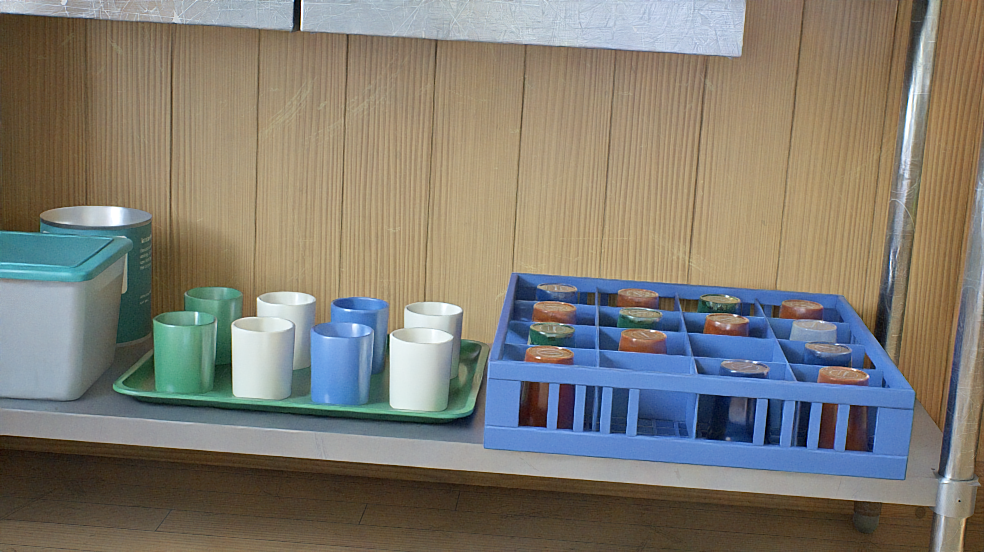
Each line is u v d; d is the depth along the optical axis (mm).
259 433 1764
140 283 2080
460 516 2174
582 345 1949
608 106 2174
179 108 2221
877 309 2132
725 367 1819
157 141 2235
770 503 2276
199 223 2258
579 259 2227
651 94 2166
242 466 2326
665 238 2211
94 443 2335
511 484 2300
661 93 2164
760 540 2147
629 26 1591
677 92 2162
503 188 2212
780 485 1731
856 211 2181
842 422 1692
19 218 2277
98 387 1882
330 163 2223
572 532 2138
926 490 1719
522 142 2195
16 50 2220
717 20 1583
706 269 2216
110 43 2208
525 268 2236
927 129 2148
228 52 2198
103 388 1879
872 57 2132
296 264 2261
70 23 2205
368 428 1781
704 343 1937
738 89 2155
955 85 2132
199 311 1980
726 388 1692
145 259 2085
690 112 2167
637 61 2157
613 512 2224
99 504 2143
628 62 2158
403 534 2096
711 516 2230
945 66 2127
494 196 2216
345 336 1900
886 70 2134
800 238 2196
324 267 2258
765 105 2157
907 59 2050
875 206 2178
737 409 1830
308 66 2193
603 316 2061
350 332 1898
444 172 2213
